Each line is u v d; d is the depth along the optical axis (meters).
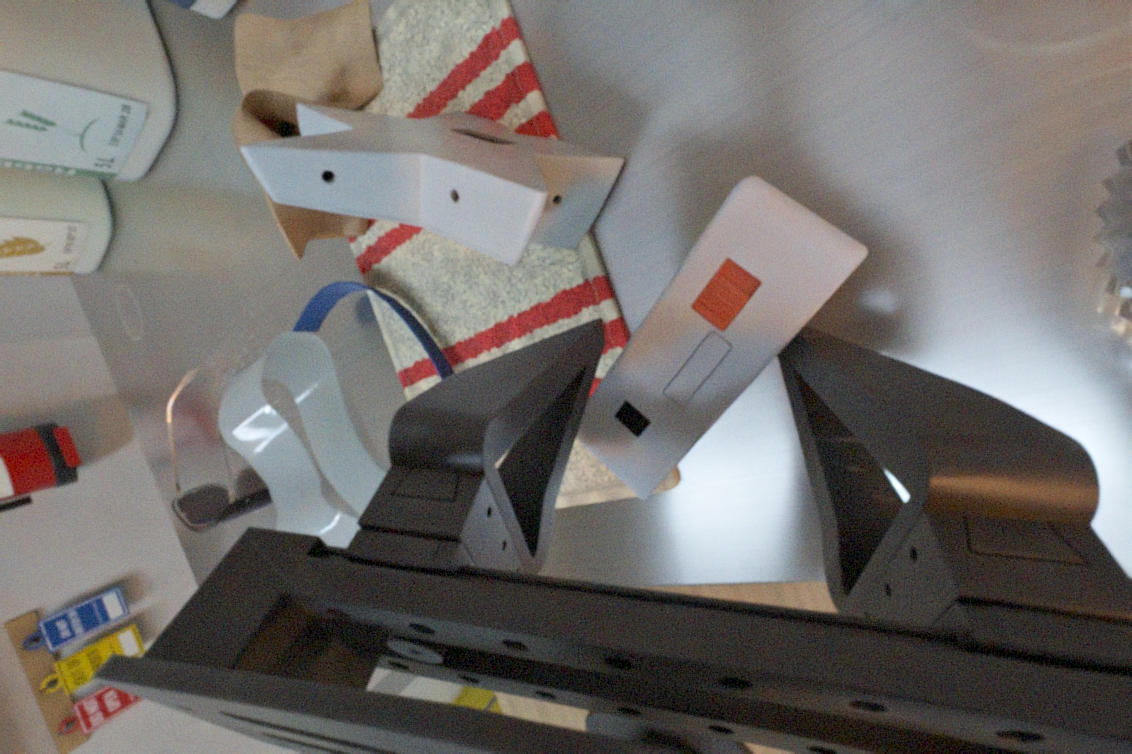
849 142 0.161
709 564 0.225
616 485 0.238
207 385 0.482
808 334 0.115
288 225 0.236
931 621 0.062
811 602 0.339
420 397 0.089
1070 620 0.053
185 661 0.064
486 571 0.071
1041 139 0.138
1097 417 0.144
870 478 0.100
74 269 0.543
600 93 0.202
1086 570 0.056
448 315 0.273
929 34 0.145
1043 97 0.136
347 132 0.157
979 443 0.063
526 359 0.109
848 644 0.055
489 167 0.147
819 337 0.112
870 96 0.155
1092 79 0.130
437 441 0.080
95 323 0.619
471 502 0.076
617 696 0.075
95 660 1.054
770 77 0.168
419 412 0.084
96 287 0.586
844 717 0.069
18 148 0.364
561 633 0.060
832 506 0.098
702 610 0.063
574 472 0.250
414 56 0.244
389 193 0.151
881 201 0.160
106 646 1.072
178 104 0.386
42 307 0.998
